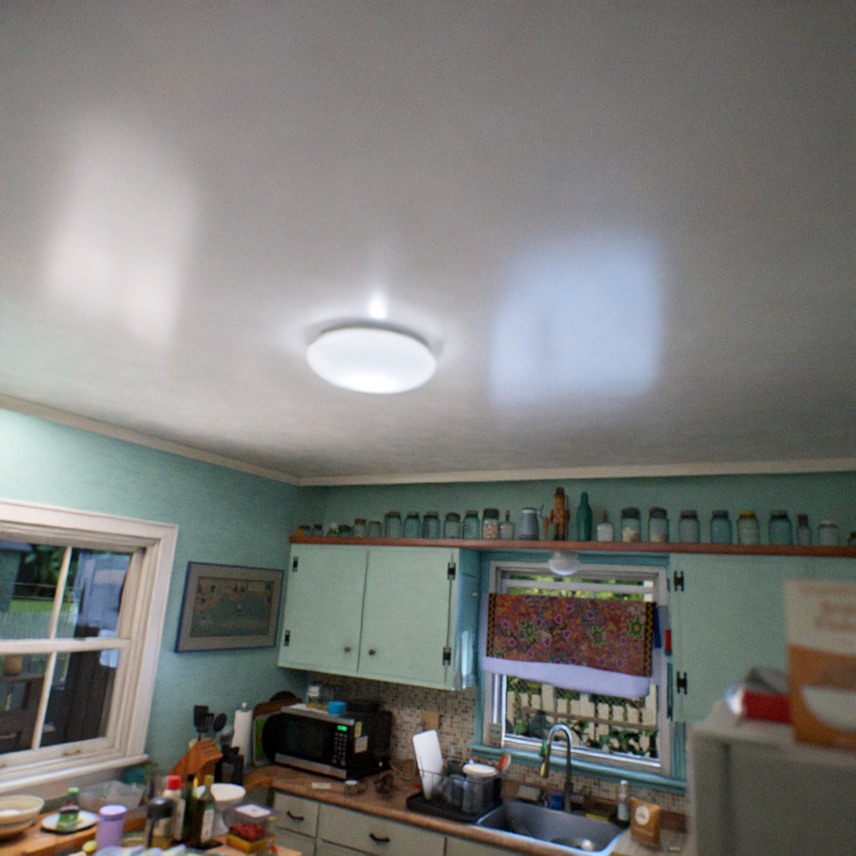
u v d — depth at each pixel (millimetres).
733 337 1677
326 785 3414
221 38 853
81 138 1067
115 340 1981
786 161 1016
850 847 1060
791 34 794
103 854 2379
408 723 3842
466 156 1052
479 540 3554
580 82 888
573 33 812
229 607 3680
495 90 911
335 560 3984
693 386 2062
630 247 1287
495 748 3519
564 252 1321
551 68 867
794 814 1105
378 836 3117
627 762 3264
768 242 1240
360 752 3583
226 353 2033
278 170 1118
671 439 2722
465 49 846
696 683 2911
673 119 944
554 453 3116
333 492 4518
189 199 1220
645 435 2685
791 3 754
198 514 3550
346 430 2923
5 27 857
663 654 3281
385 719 3795
